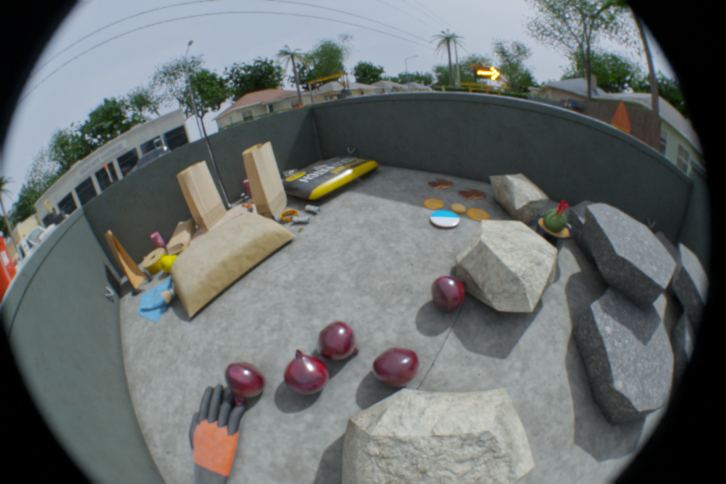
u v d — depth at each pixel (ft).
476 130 2.764
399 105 3.317
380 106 3.538
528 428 0.618
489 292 1.214
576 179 2.013
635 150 1.018
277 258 2.223
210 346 1.380
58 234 0.755
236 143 3.465
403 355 1.020
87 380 0.445
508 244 1.323
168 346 1.345
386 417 0.615
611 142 1.330
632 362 0.350
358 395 1.058
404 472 0.422
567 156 1.980
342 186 3.293
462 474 0.350
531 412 0.690
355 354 1.289
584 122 1.541
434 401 0.645
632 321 0.538
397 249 2.095
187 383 1.087
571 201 2.205
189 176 2.549
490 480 0.303
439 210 2.578
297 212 2.906
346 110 4.008
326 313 1.592
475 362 1.083
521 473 0.294
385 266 1.928
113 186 1.925
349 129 4.229
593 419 0.390
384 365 0.994
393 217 2.578
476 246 1.386
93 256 1.516
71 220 1.104
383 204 2.874
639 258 0.611
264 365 1.259
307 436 0.861
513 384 0.882
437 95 2.822
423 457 0.437
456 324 1.341
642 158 0.948
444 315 1.421
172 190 2.789
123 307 1.721
